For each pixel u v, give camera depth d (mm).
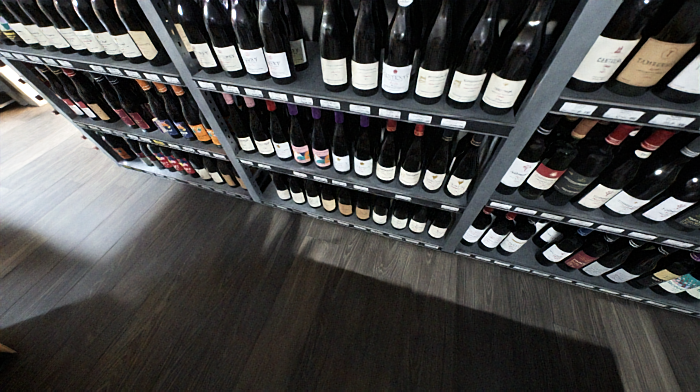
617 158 676
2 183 1579
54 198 1487
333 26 605
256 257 1209
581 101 532
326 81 720
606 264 952
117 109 1178
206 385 900
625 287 1013
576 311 1017
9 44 1053
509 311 1024
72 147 1788
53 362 958
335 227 1302
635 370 891
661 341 943
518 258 1104
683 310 975
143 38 814
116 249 1259
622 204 734
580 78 528
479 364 915
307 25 971
